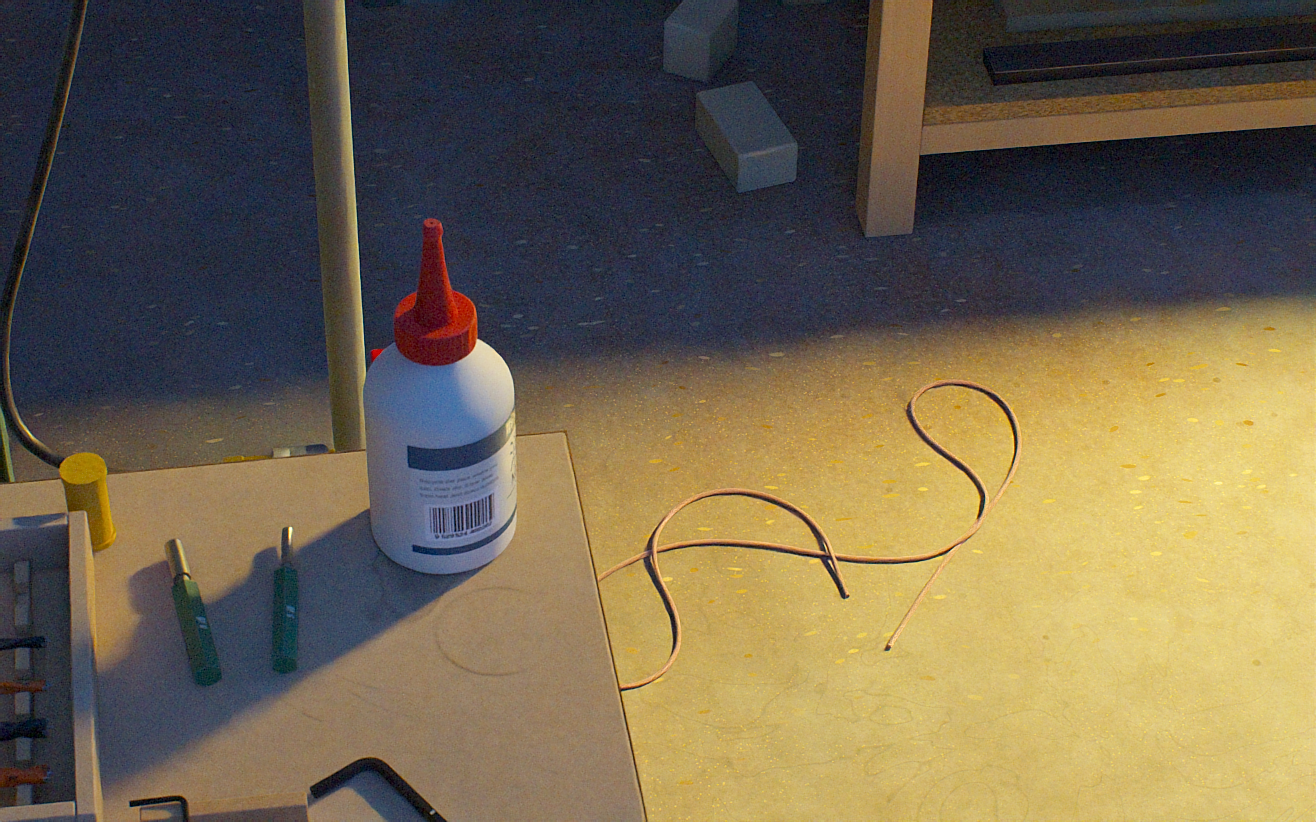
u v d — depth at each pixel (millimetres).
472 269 2699
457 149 2835
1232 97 2695
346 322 1645
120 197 2776
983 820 2212
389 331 2632
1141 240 2740
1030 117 2676
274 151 2831
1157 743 2271
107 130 2856
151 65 2938
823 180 2803
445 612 1249
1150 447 2526
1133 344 2628
